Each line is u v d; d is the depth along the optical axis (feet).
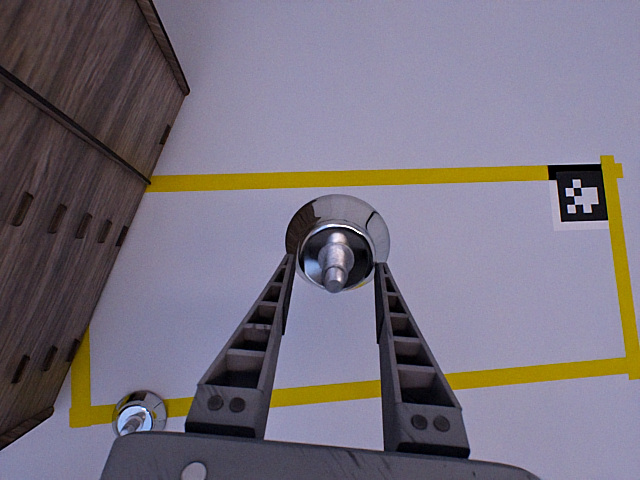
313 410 1.398
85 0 0.779
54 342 1.154
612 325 1.539
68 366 1.305
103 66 0.911
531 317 1.510
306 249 0.621
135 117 1.142
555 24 1.646
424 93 1.559
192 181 1.436
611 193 1.593
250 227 1.440
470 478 0.334
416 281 1.480
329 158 1.495
